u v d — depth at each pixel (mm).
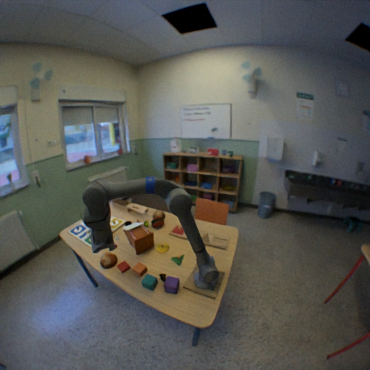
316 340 423
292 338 549
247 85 1853
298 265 1233
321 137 1613
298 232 1755
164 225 1035
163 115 2723
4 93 684
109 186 349
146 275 590
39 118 1240
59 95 1398
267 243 1671
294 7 490
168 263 712
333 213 1807
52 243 1588
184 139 2713
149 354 614
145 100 2771
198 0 773
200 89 2245
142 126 3023
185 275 638
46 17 436
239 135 2253
